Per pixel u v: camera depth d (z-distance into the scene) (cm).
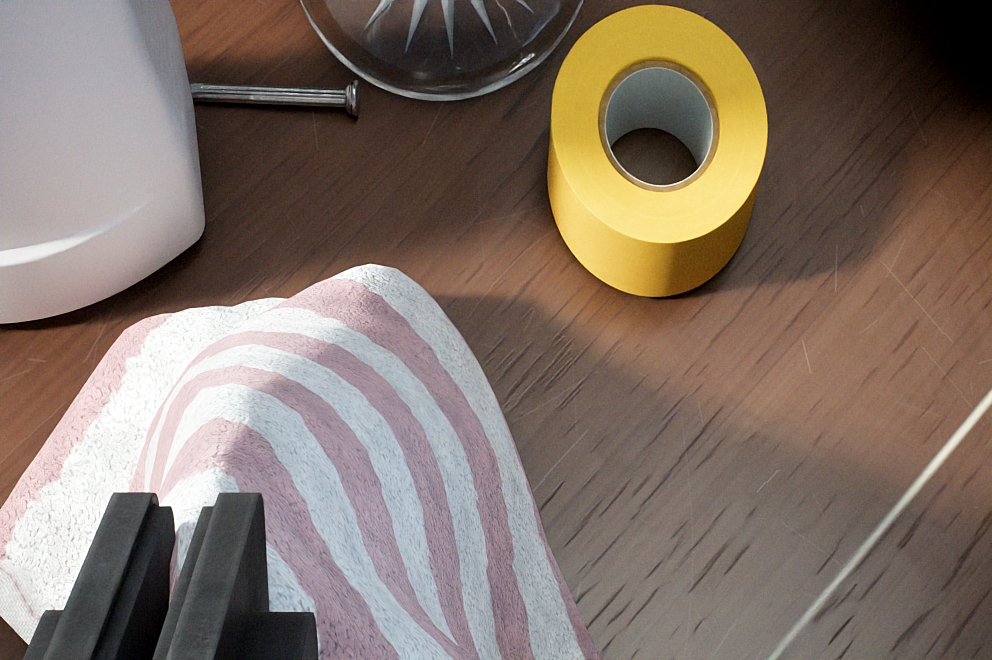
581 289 46.3
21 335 45.6
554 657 40.2
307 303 41.0
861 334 46.0
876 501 44.6
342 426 31.7
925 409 45.4
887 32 48.9
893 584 43.9
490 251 46.6
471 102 48.0
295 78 48.1
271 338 37.1
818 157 47.6
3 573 42.6
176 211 44.2
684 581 43.8
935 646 43.4
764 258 46.6
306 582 24.6
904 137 47.9
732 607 43.6
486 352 45.7
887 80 48.4
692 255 44.5
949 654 43.3
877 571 44.0
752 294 46.3
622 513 44.4
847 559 44.1
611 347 45.8
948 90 48.3
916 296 46.4
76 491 43.2
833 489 44.6
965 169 47.6
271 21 48.7
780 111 48.0
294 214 46.8
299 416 30.2
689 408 45.3
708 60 45.5
